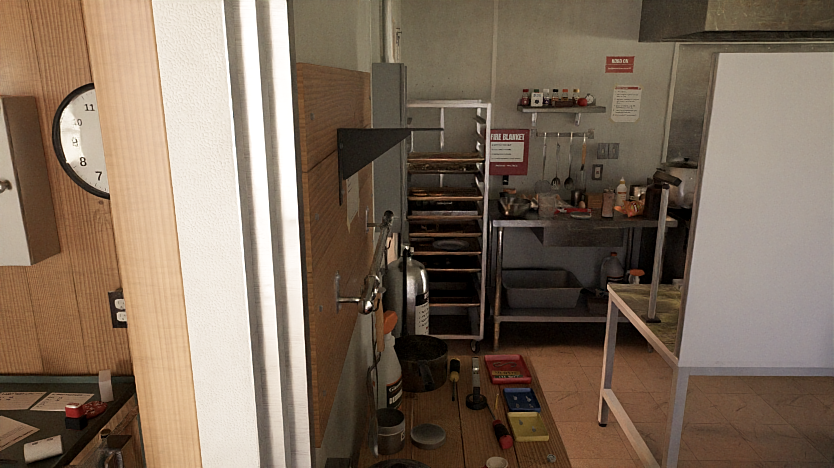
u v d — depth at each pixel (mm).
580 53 3924
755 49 3903
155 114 516
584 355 3765
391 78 1857
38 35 1533
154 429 599
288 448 606
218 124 518
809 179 1894
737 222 1932
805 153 1872
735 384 3414
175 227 543
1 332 1755
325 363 894
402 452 1395
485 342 3949
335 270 992
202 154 525
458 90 3997
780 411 3140
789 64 1802
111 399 1657
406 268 2088
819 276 1979
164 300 562
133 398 1807
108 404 1642
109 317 1738
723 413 3117
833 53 1793
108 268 1698
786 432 2953
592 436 2910
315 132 803
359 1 1531
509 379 1701
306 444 614
